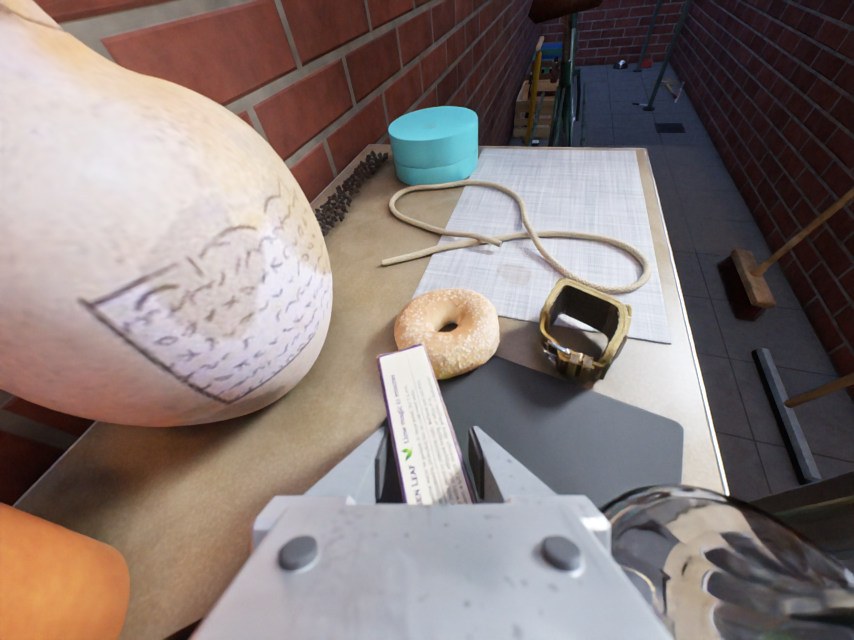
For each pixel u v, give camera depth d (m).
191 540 0.187
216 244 0.122
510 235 0.328
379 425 0.220
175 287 0.116
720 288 1.323
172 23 0.264
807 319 1.184
